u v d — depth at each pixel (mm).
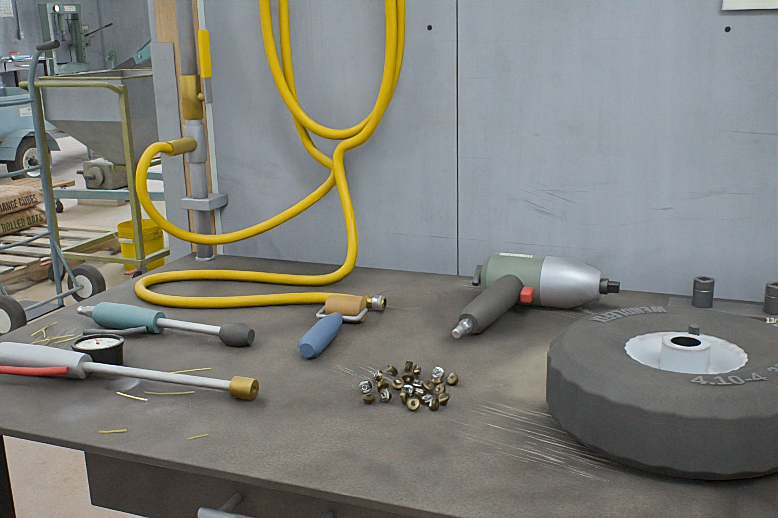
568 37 1194
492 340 1070
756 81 1121
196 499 877
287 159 1409
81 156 8676
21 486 2435
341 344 1069
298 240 1442
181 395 934
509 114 1253
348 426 852
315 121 1373
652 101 1175
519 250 1302
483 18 1231
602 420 753
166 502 894
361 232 1394
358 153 1359
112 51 12084
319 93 1357
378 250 1391
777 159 1136
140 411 897
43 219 5098
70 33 11331
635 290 1252
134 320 1115
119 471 908
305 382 959
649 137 1189
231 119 1429
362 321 1141
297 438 830
